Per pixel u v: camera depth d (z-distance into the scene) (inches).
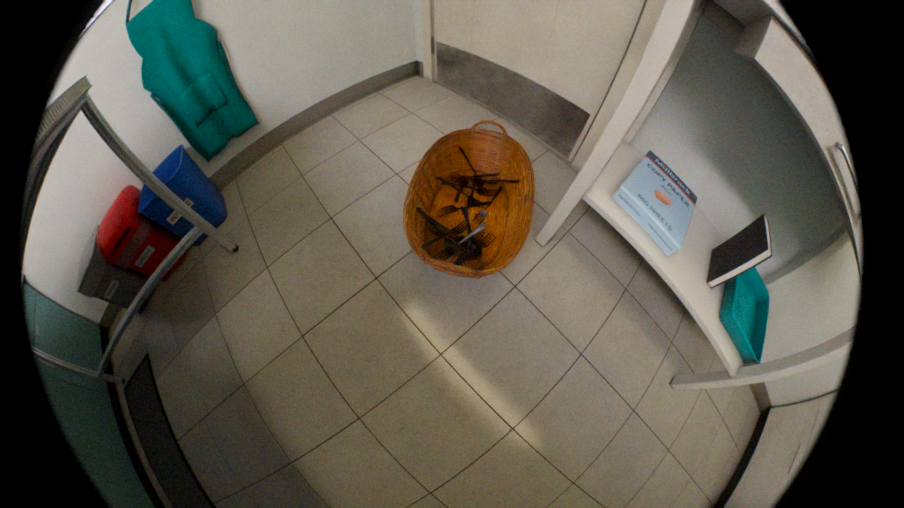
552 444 21.20
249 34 21.51
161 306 26.82
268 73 29.41
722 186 17.45
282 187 36.59
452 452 21.38
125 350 21.54
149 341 23.67
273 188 36.60
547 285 29.40
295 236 32.50
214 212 31.16
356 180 36.59
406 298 28.87
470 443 21.81
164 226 23.94
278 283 29.48
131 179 19.36
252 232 32.94
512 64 32.62
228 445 19.15
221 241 28.22
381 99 46.61
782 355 11.21
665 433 19.45
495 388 24.44
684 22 4.98
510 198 33.72
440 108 44.57
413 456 21.15
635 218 19.43
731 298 14.13
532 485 19.04
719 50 8.31
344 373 25.03
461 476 20.06
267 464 18.98
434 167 32.29
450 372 25.30
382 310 28.24
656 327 26.28
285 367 24.89
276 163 39.28
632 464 18.38
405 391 24.38
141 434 14.40
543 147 39.95
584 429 21.62
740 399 18.00
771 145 8.46
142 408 17.28
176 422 18.60
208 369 23.57
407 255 31.20
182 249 23.17
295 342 26.29
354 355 25.95
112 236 15.26
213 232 26.10
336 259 30.98
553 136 36.96
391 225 33.06
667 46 7.04
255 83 29.02
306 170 37.99
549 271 30.18
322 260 30.92
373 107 45.30
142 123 16.33
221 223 33.62
